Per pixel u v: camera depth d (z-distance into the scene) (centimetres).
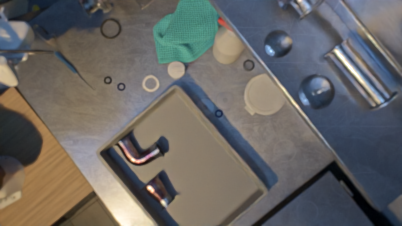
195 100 100.6
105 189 98.8
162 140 99.4
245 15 61.5
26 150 118.3
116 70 101.1
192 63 101.3
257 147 99.6
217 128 100.0
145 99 100.6
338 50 57.2
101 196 98.6
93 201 187.0
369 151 59.8
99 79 101.0
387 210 112.9
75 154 99.4
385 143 59.9
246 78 101.0
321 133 60.0
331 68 60.8
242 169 98.7
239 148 99.6
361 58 57.1
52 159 118.1
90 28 102.0
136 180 98.6
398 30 49.6
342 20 61.2
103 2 87.0
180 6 100.6
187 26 99.3
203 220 97.8
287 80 60.7
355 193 131.7
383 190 59.4
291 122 100.2
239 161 94.5
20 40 64.8
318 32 61.3
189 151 99.1
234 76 101.1
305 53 61.0
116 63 101.3
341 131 60.1
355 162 59.7
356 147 59.9
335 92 60.5
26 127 118.8
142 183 98.5
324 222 98.8
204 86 100.9
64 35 101.8
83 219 186.4
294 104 60.6
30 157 118.1
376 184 59.5
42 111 100.3
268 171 99.2
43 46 101.6
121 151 96.0
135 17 102.2
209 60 101.4
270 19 61.4
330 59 60.9
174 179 98.6
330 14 61.5
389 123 60.2
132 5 102.5
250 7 61.6
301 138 99.8
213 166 98.9
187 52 99.8
